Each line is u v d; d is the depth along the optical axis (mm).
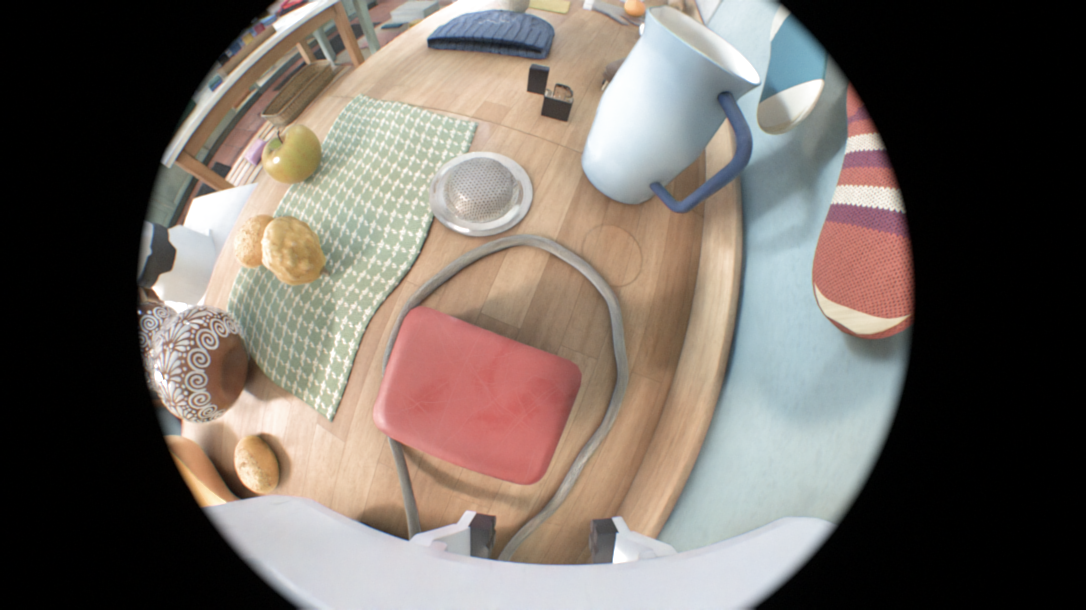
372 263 230
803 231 139
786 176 164
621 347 228
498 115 280
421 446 134
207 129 420
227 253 210
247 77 463
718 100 113
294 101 858
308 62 961
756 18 180
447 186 245
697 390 195
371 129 261
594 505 206
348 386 206
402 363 143
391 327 222
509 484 204
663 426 217
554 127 284
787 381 123
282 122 892
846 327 60
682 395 212
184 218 987
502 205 244
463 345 150
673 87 122
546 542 193
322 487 178
